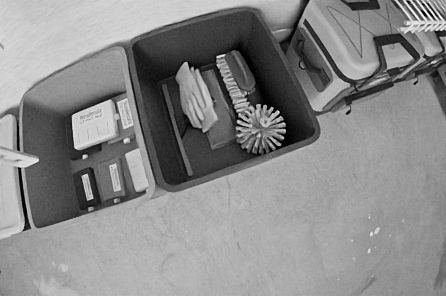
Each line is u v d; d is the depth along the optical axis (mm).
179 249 694
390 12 526
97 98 732
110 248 686
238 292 662
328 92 623
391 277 660
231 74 735
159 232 706
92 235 694
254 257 691
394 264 673
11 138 526
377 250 689
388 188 744
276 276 675
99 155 725
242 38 718
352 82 526
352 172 758
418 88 856
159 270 675
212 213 723
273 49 575
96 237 693
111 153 727
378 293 647
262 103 774
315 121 514
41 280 637
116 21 504
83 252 678
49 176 580
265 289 664
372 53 481
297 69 737
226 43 721
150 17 542
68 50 514
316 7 508
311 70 601
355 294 651
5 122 547
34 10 340
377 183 749
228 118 732
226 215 722
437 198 731
